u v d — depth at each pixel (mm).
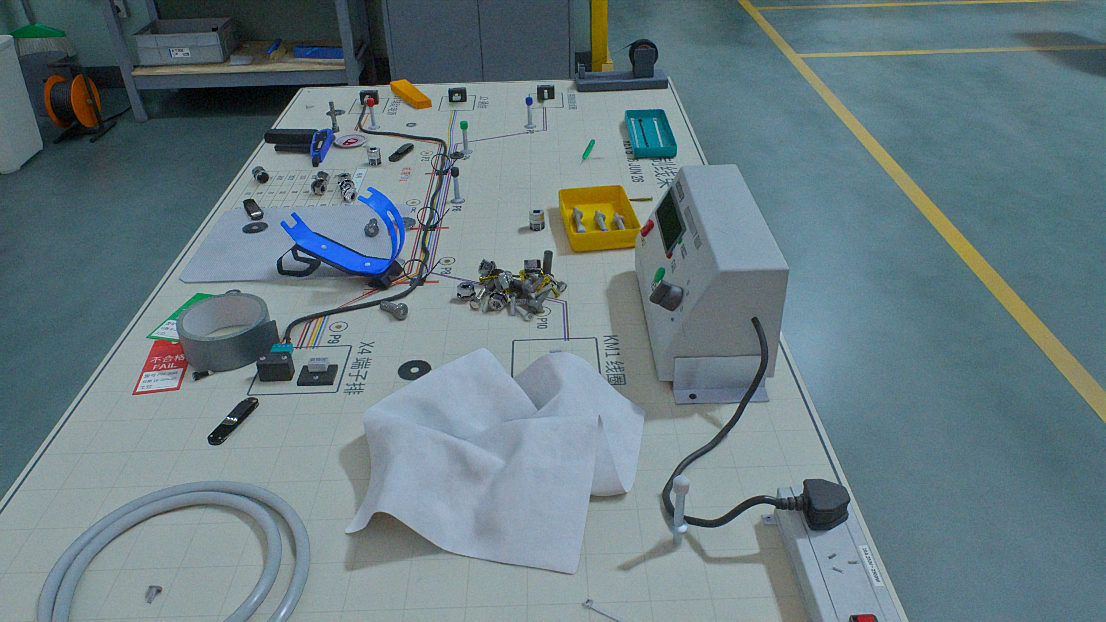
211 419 892
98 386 945
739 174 1026
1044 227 2987
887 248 2887
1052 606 1663
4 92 3549
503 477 746
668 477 803
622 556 724
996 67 4520
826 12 5583
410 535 750
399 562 725
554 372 850
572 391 825
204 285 1127
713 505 771
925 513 1874
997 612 1654
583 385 840
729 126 3886
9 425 2207
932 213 3098
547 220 1263
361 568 720
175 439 866
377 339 1010
